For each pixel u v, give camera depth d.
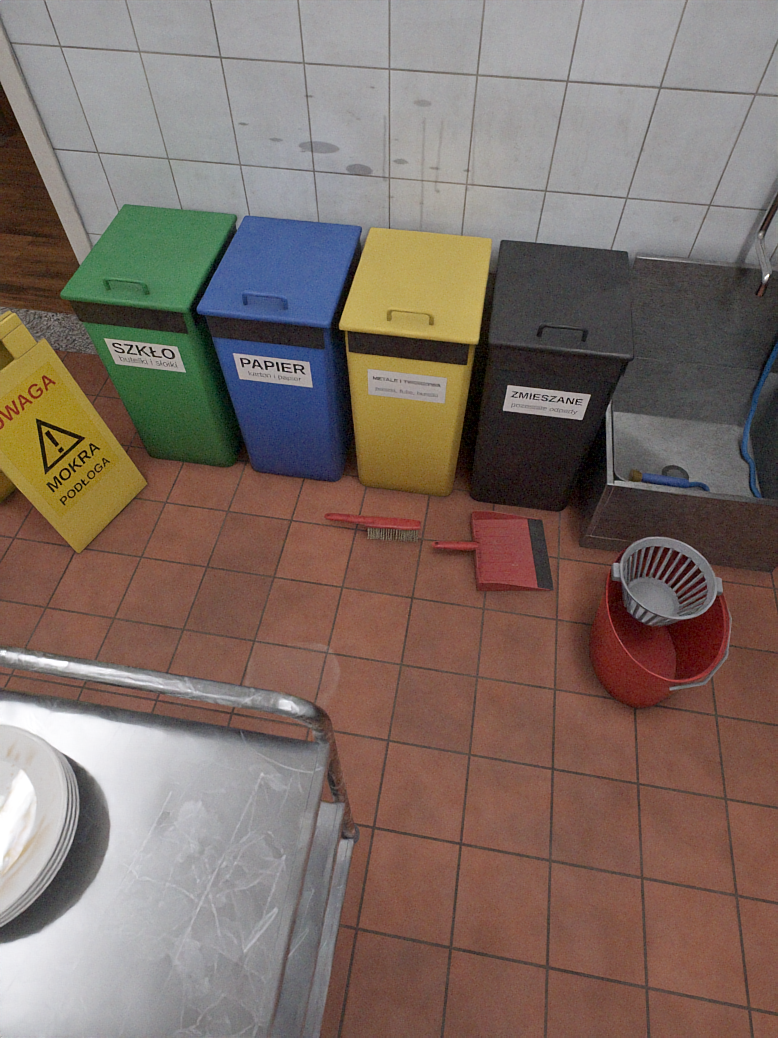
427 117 1.586
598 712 1.676
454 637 1.795
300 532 1.992
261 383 1.778
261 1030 0.636
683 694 1.701
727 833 1.515
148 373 1.823
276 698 0.736
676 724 1.658
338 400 1.846
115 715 0.819
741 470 2.035
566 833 1.517
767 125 1.478
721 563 1.906
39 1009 0.652
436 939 1.402
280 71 1.559
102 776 0.778
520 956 1.384
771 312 1.799
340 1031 1.315
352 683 1.723
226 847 0.734
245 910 0.700
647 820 1.532
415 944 1.397
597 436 1.919
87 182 1.880
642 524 1.822
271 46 1.519
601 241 1.762
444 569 1.916
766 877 1.464
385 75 1.528
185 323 1.645
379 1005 1.338
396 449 1.910
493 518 2.006
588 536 1.910
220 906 0.702
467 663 1.752
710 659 1.521
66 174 1.871
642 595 1.690
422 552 1.950
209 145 1.733
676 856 1.489
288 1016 0.912
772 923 1.415
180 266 1.688
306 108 1.616
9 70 1.650
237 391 1.821
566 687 1.714
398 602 1.856
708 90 1.443
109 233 1.773
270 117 1.648
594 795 1.563
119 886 0.713
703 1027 1.315
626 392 2.103
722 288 1.767
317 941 0.955
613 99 1.488
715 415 2.117
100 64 1.615
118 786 0.771
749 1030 1.312
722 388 2.026
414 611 1.840
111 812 0.755
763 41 1.357
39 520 2.022
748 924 1.414
